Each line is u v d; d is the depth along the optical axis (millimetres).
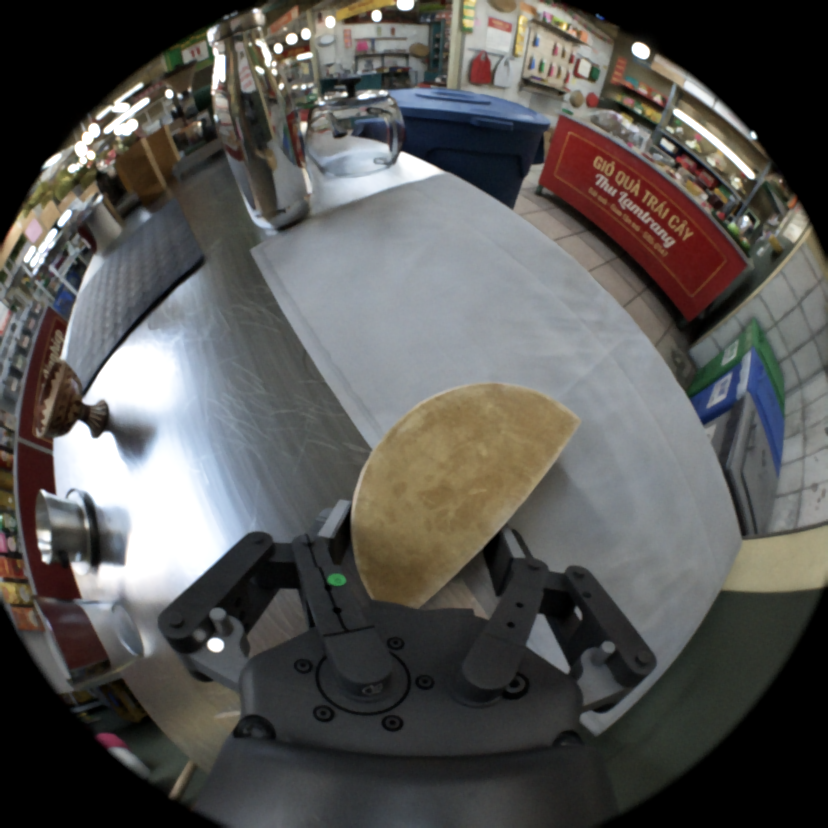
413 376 171
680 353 1212
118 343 184
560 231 1457
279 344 179
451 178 246
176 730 71
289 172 162
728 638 88
